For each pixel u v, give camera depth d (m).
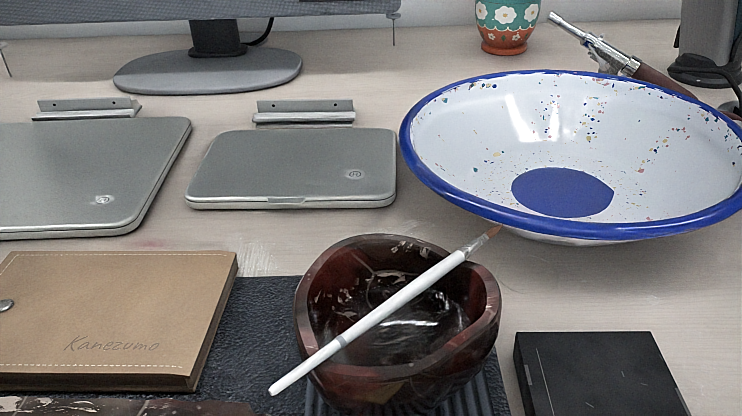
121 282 0.401
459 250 0.348
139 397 0.345
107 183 0.531
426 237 0.470
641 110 0.561
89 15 0.696
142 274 0.408
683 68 0.677
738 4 0.631
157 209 0.518
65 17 0.697
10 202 0.510
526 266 0.436
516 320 0.391
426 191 0.526
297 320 0.306
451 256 0.344
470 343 0.291
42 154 0.583
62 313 0.378
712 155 0.489
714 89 0.688
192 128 0.650
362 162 0.547
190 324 0.368
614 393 0.311
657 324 0.383
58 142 0.603
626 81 0.569
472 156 0.559
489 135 0.579
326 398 0.296
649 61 0.769
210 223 0.497
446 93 0.565
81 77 0.793
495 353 0.361
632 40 0.838
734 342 0.368
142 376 0.338
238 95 0.723
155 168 0.551
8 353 0.352
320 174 0.531
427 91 0.713
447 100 0.567
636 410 0.302
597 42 0.622
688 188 0.481
